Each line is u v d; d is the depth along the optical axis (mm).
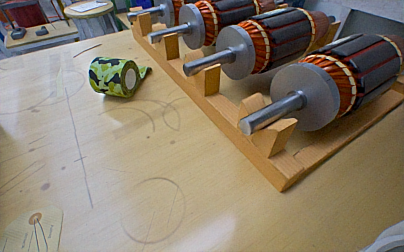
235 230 179
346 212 187
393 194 198
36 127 271
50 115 288
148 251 169
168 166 226
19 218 188
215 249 169
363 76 189
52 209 194
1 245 173
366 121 247
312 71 181
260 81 337
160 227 182
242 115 204
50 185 212
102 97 314
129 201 199
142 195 203
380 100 273
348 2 403
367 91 192
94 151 242
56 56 411
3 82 348
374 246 87
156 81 342
